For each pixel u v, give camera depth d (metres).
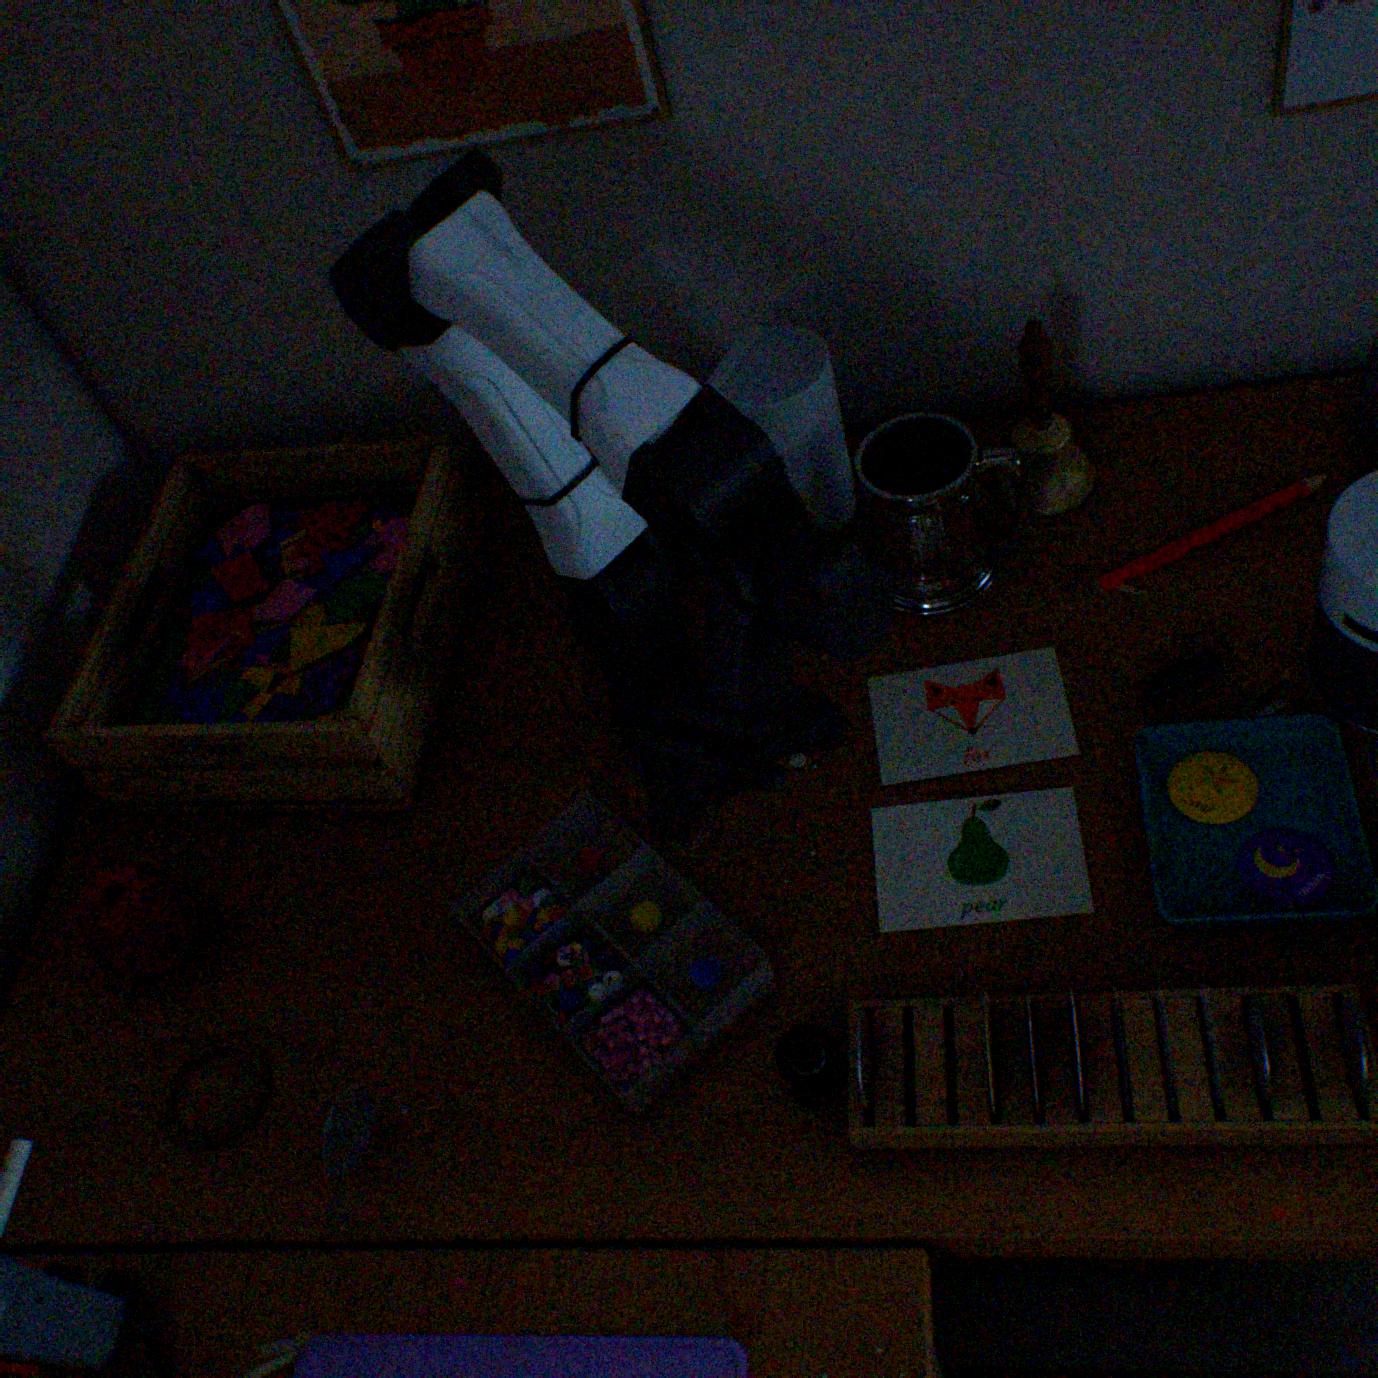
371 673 1.083
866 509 1.104
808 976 0.977
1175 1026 0.875
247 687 1.162
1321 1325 1.399
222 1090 1.026
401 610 1.131
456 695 1.198
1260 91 1.022
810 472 1.148
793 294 1.181
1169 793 0.991
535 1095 0.970
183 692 1.178
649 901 1.013
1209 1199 0.838
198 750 1.103
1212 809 0.974
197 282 1.211
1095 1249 0.855
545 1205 0.923
